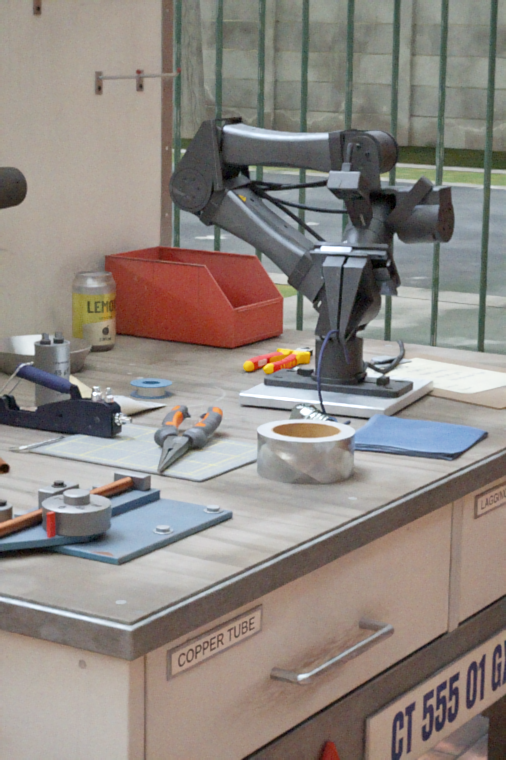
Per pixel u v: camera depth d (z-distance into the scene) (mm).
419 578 2063
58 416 2237
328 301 2307
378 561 1971
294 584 1819
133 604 1614
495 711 2573
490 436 2263
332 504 1945
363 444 2183
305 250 2418
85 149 2846
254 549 1781
